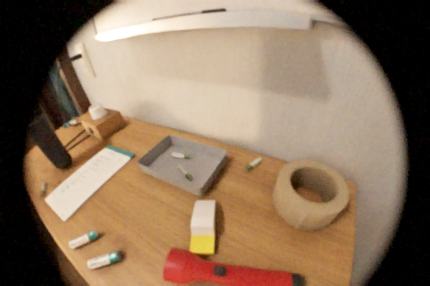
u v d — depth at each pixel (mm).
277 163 348
